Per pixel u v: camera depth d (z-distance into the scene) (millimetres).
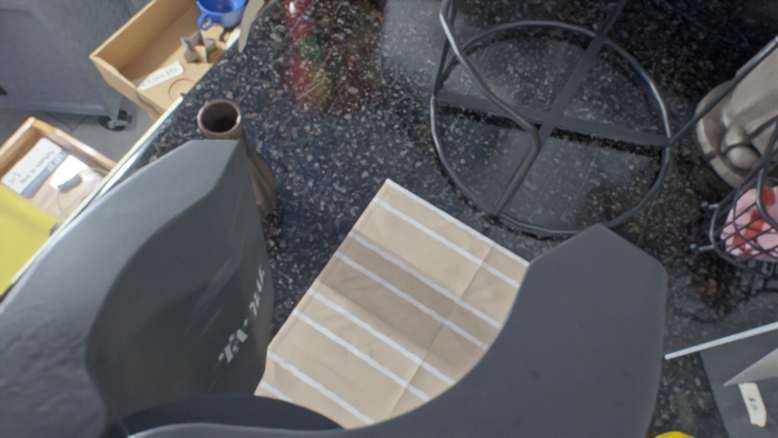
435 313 614
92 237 104
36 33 1300
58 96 1540
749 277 651
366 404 577
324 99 698
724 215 676
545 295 99
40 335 87
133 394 102
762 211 533
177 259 113
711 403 599
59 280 95
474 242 645
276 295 611
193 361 129
